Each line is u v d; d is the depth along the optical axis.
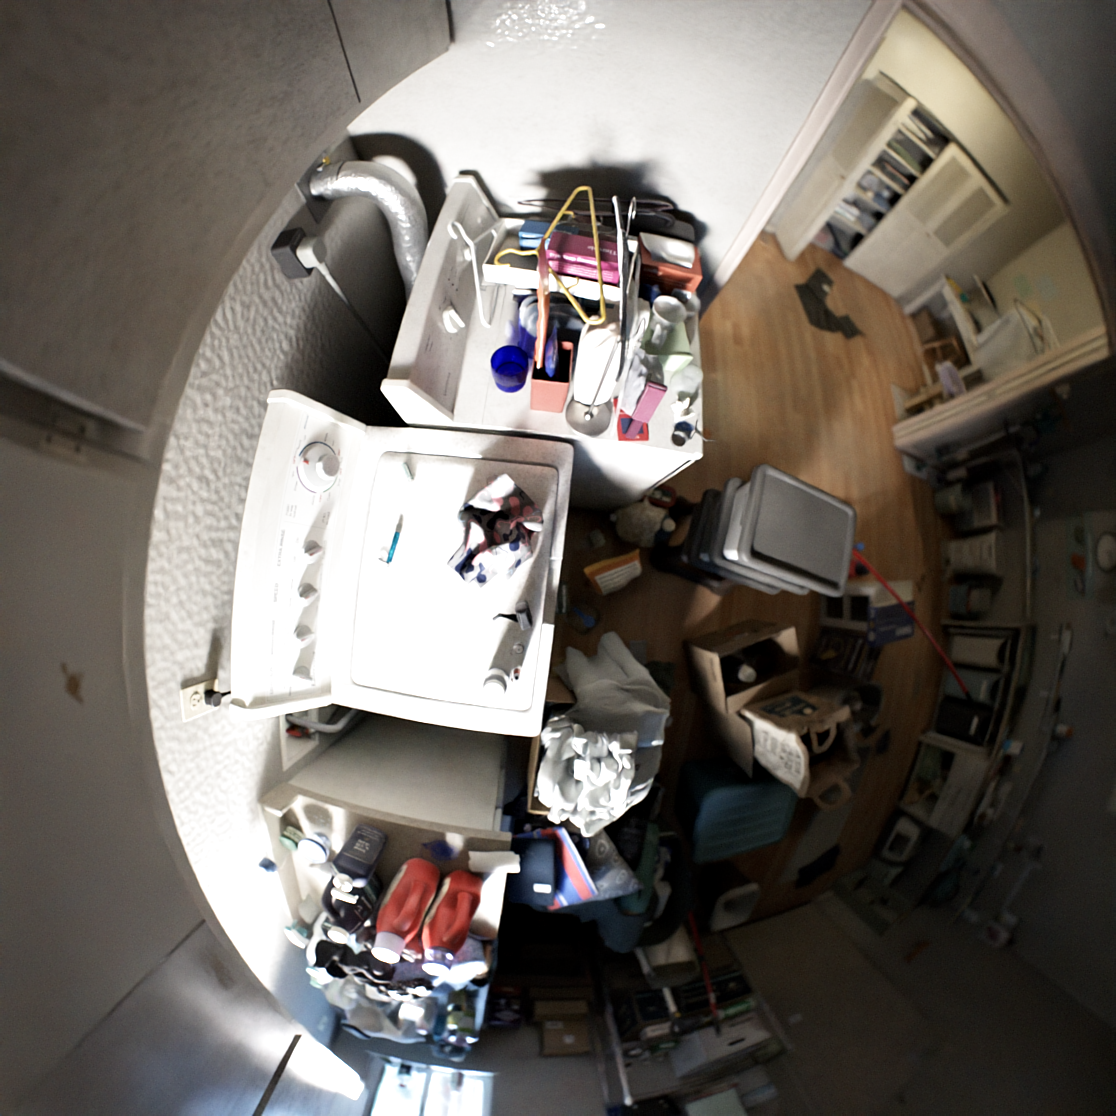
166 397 0.213
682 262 0.780
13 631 0.063
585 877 0.904
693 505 1.568
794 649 1.388
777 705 1.284
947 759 1.453
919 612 1.745
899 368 1.890
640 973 1.073
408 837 0.794
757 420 1.825
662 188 0.752
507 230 0.707
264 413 0.710
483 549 0.824
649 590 1.751
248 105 0.092
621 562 1.483
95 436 0.147
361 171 0.555
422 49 0.224
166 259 0.142
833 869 1.584
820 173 1.149
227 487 0.634
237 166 0.148
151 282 0.139
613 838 1.017
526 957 1.377
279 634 0.691
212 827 0.508
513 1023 0.740
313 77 0.124
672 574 1.757
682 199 0.775
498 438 0.865
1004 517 1.325
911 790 1.502
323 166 0.527
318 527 0.774
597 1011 0.899
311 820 0.792
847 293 1.935
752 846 1.260
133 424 0.172
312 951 0.553
